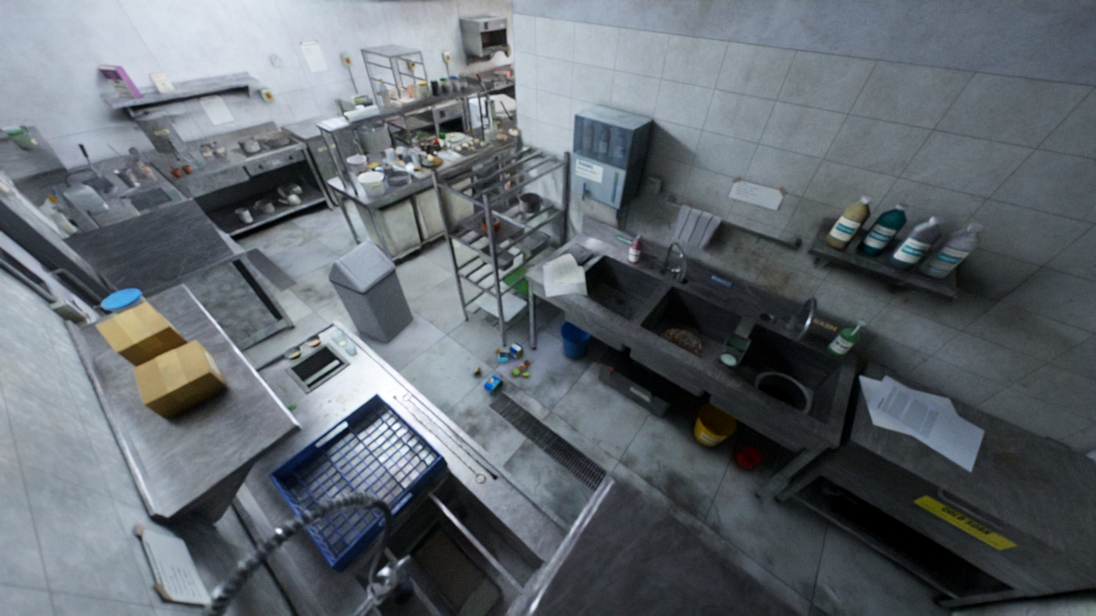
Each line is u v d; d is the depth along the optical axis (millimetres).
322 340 2092
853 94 1545
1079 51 1175
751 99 1775
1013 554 1525
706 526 2196
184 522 988
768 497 2319
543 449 2519
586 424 2652
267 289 2939
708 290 2463
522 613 526
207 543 1007
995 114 1344
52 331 1178
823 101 1616
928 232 1486
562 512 2235
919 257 1555
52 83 3104
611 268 2771
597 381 2919
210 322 1371
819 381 2200
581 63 2207
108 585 634
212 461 1006
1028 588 1567
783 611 533
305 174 4768
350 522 1437
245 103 4108
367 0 4580
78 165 3397
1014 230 1473
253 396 1151
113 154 3529
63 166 2271
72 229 2466
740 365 2385
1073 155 1289
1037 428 1789
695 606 535
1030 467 1627
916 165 1545
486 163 5650
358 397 1833
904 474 1633
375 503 758
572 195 2826
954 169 1483
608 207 2673
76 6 3034
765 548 2121
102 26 3171
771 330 2213
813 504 2130
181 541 892
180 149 3576
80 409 972
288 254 4038
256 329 3058
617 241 2759
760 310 2330
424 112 5305
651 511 624
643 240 2614
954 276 1584
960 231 1468
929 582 1896
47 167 2257
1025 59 1243
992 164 1414
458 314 3425
